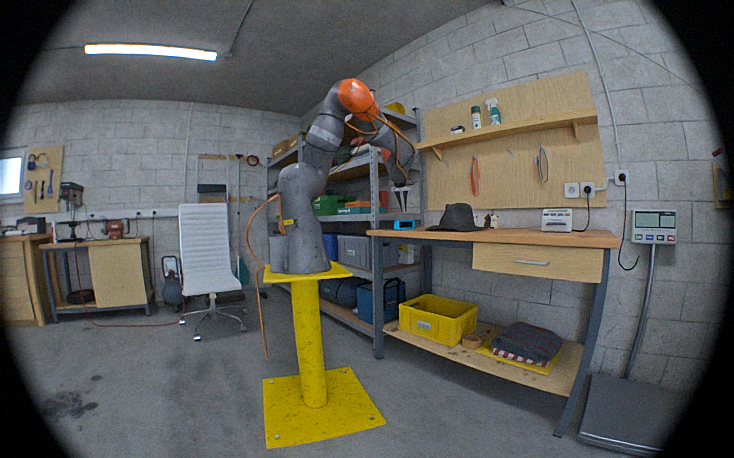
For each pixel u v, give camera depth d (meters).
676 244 0.604
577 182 1.020
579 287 1.040
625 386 0.654
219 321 2.022
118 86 1.658
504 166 1.357
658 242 0.648
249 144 3.074
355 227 2.589
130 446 0.514
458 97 1.566
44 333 0.966
